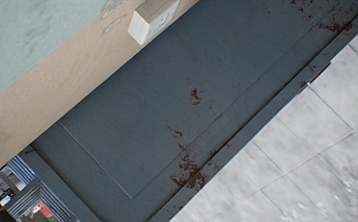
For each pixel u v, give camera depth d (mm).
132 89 1354
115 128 1323
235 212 3345
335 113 2101
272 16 1475
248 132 1377
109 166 1298
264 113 1398
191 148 1348
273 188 2821
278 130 2448
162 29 1342
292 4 1495
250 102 1406
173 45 1403
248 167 2863
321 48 1481
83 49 1006
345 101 2017
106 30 1017
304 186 2598
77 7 833
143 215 1287
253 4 1473
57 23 822
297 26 1481
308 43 1478
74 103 1255
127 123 1331
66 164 1284
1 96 882
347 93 1982
